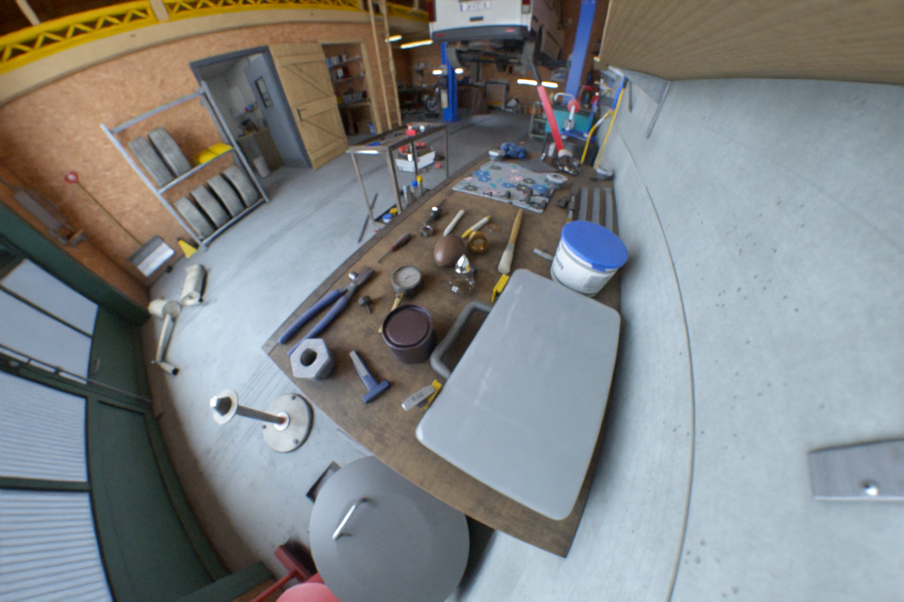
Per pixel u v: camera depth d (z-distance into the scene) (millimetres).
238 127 3471
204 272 1785
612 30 136
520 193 638
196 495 686
